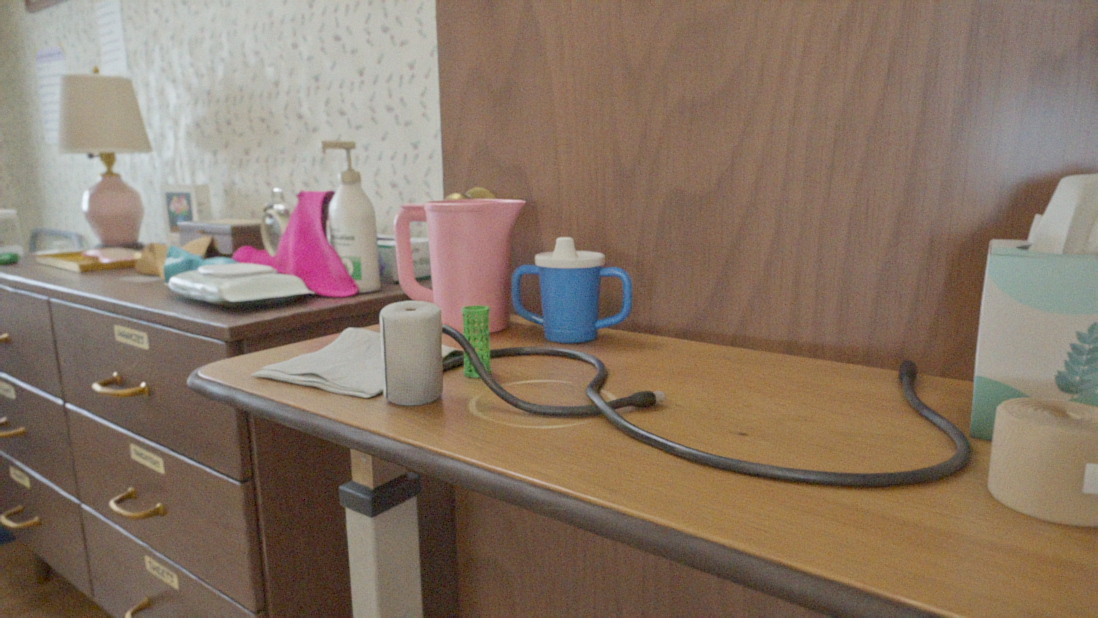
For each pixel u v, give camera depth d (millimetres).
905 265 730
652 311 874
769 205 784
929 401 570
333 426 540
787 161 767
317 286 1119
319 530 1037
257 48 1536
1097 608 305
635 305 883
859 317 760
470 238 787
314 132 1467
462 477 458
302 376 640
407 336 552
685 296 850
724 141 795
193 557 1060
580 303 756
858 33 714
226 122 1656
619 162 860
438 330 569
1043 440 373
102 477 1226
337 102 1408
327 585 1059
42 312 1267
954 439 480
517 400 549
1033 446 378
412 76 1273
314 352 722
